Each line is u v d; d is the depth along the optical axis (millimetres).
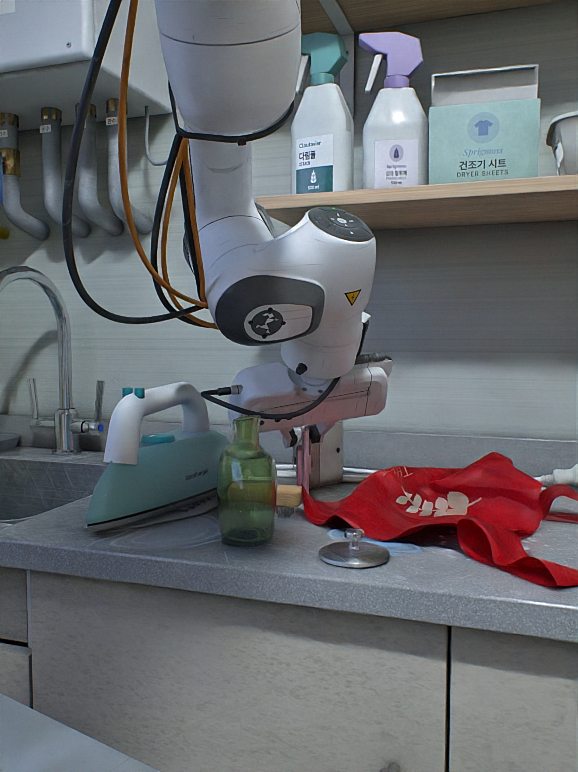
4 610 774
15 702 424
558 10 986
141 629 695
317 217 676
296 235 672
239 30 483
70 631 723
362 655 621
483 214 949
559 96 993
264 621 650
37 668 740
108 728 715
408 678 608
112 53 1011
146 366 1241
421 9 1004
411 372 1088
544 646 569
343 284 686
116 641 705
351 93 1083
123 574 672
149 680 695
